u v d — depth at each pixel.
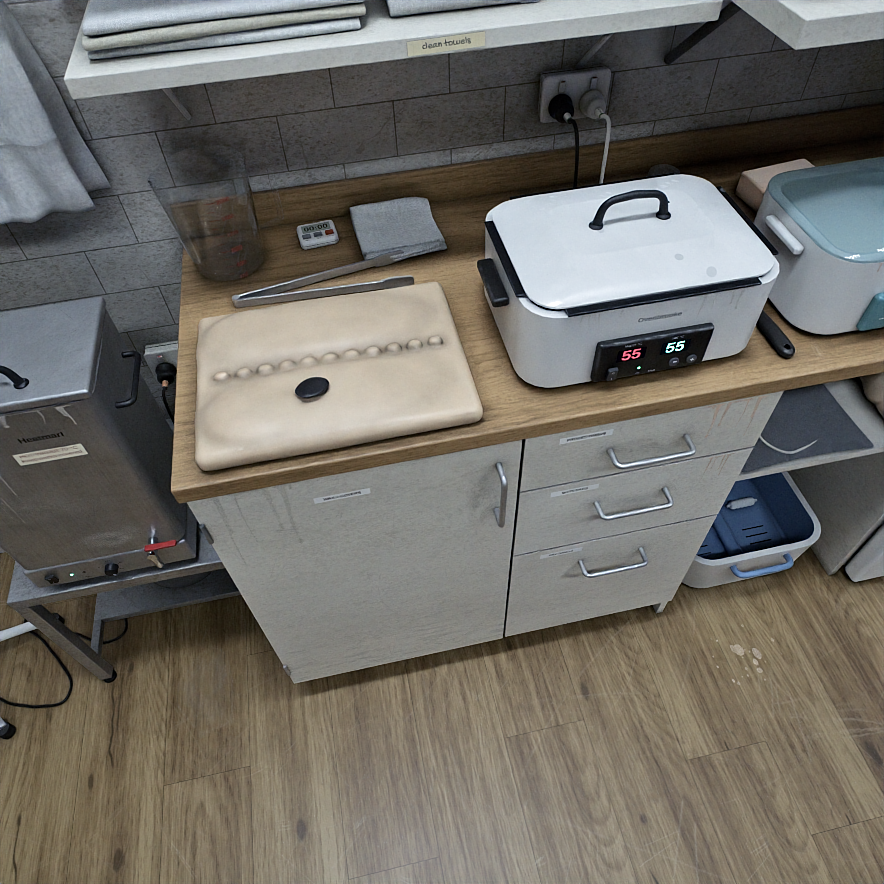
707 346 0.967
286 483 0.949
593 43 1.157
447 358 1.002
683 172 1.358
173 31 0.806
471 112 1.205
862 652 1.648
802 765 1.496
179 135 1.132
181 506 1.295
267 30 0.832
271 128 1.154
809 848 1.398
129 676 1.667
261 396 0.940
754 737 1.535
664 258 0.905
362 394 0.944
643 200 0.982
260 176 1.215
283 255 1.228
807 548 1.668
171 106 1.095
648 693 1.603
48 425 0.987
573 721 1.569
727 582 1.749
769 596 1.746
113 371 1.065
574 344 0.921
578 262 0.901
